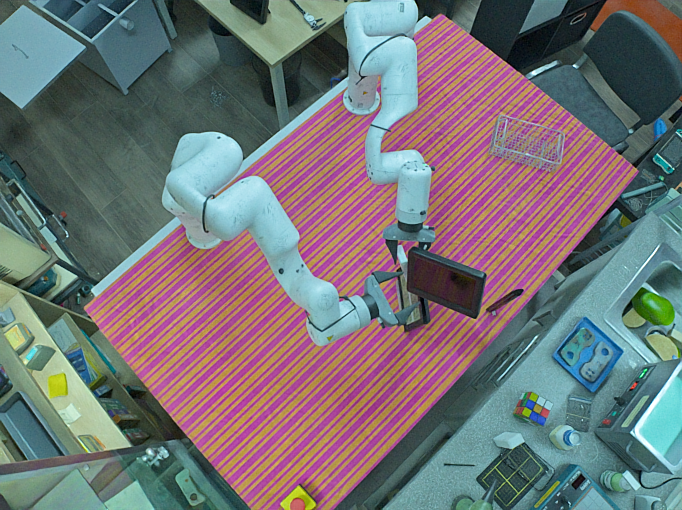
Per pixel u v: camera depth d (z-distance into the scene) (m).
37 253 1.620
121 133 2.651
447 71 1.727
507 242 1.528
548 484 1.334
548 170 1.609
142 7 2.434
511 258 1.512
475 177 1.597
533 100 1.695
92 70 2.785
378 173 1.144
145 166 2.588
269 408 1.366
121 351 1.408
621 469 1.346
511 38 2.428
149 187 2.550
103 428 1.461
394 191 1.577
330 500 1.292
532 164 1.615
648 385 1.295
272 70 2.023
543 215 1.558
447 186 1.585
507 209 1.563
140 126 2.665
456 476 1.342
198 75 2.774
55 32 2.296
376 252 1.513
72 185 2.550
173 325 1.435
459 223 1.546
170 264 1.493
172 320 1.439
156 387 1.378
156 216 2.499
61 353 1.530
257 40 1.946
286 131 1.645
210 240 1.495
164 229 1.531
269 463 1.320
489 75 1.725
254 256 1.504
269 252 0.994
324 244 1.519
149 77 2.769
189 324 1.436
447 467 1.349
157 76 2.771
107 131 2.655
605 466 1.349
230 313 1.448
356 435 1.346
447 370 1.404
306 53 2.827
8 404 1.167
